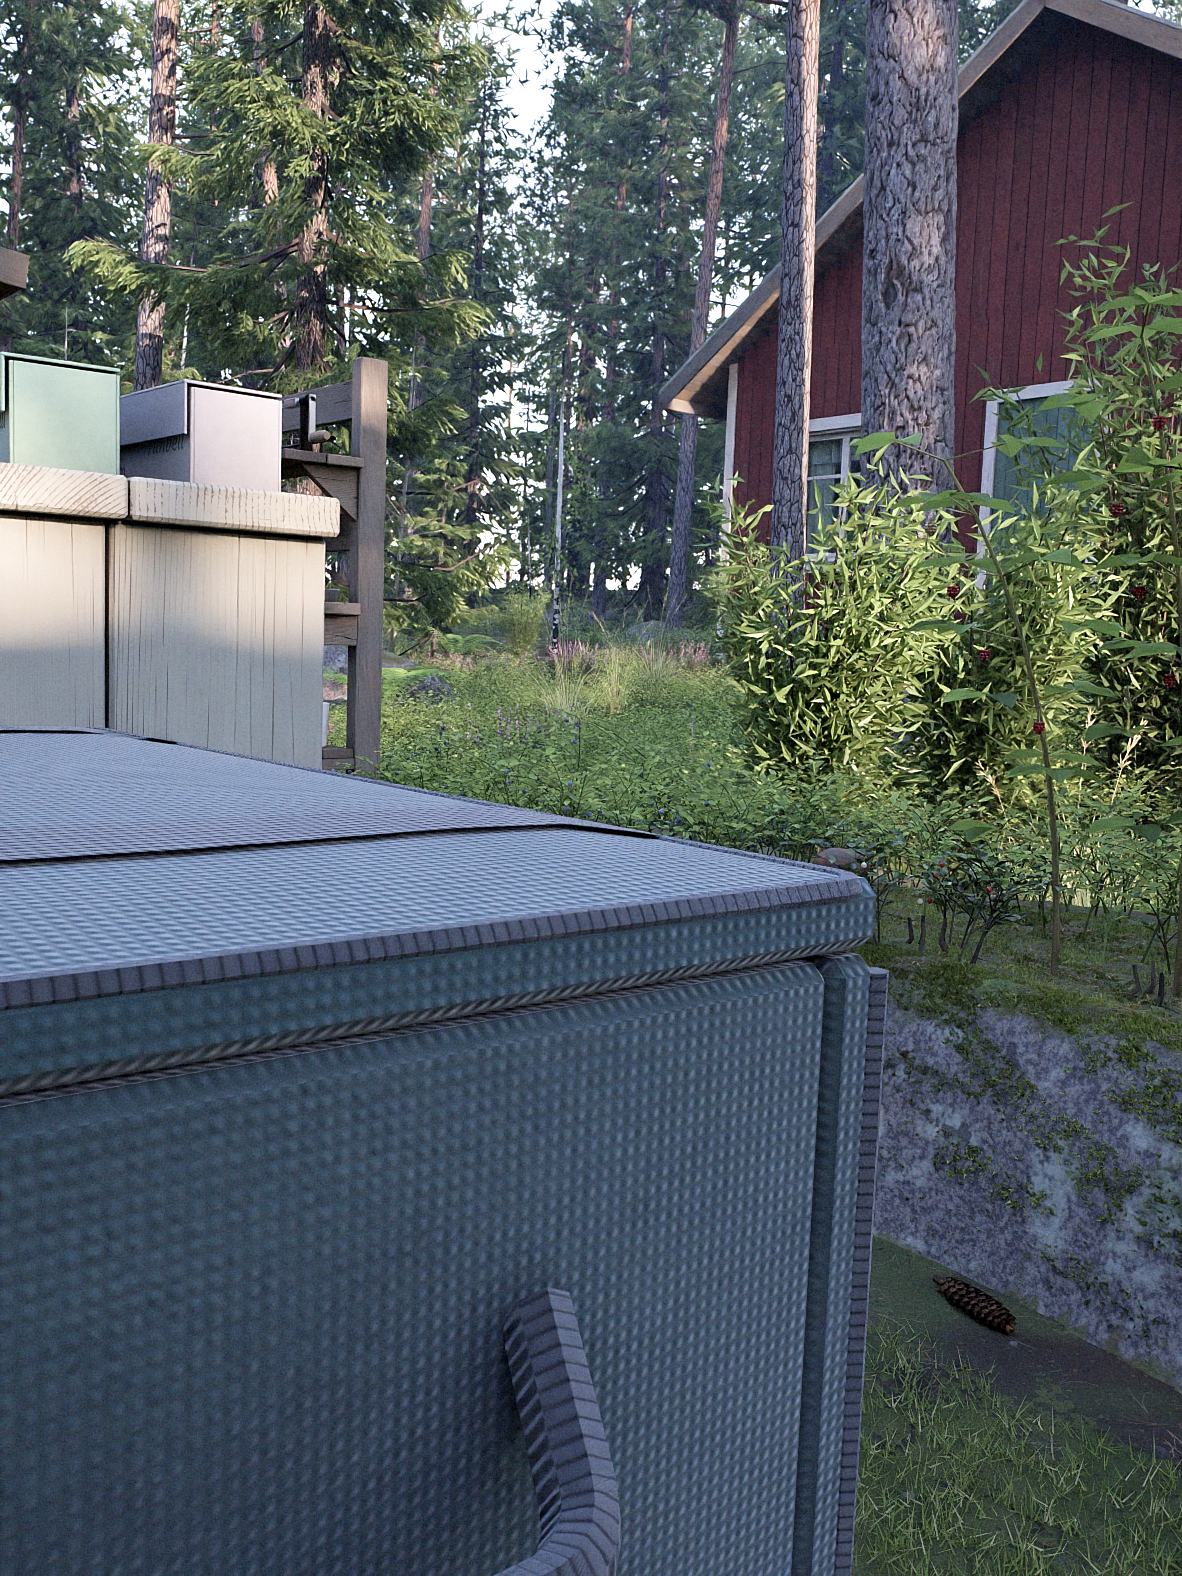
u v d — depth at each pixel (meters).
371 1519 0.209
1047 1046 1.623
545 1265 0.226
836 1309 0.276
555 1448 0.202
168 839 0.251
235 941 0.196
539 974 0.218
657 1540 0.250
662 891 0.247
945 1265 1.665
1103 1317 1.484
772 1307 0.264
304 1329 0.198
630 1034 0.232
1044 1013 1.642
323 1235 0.198
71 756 0.404
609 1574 0.194
